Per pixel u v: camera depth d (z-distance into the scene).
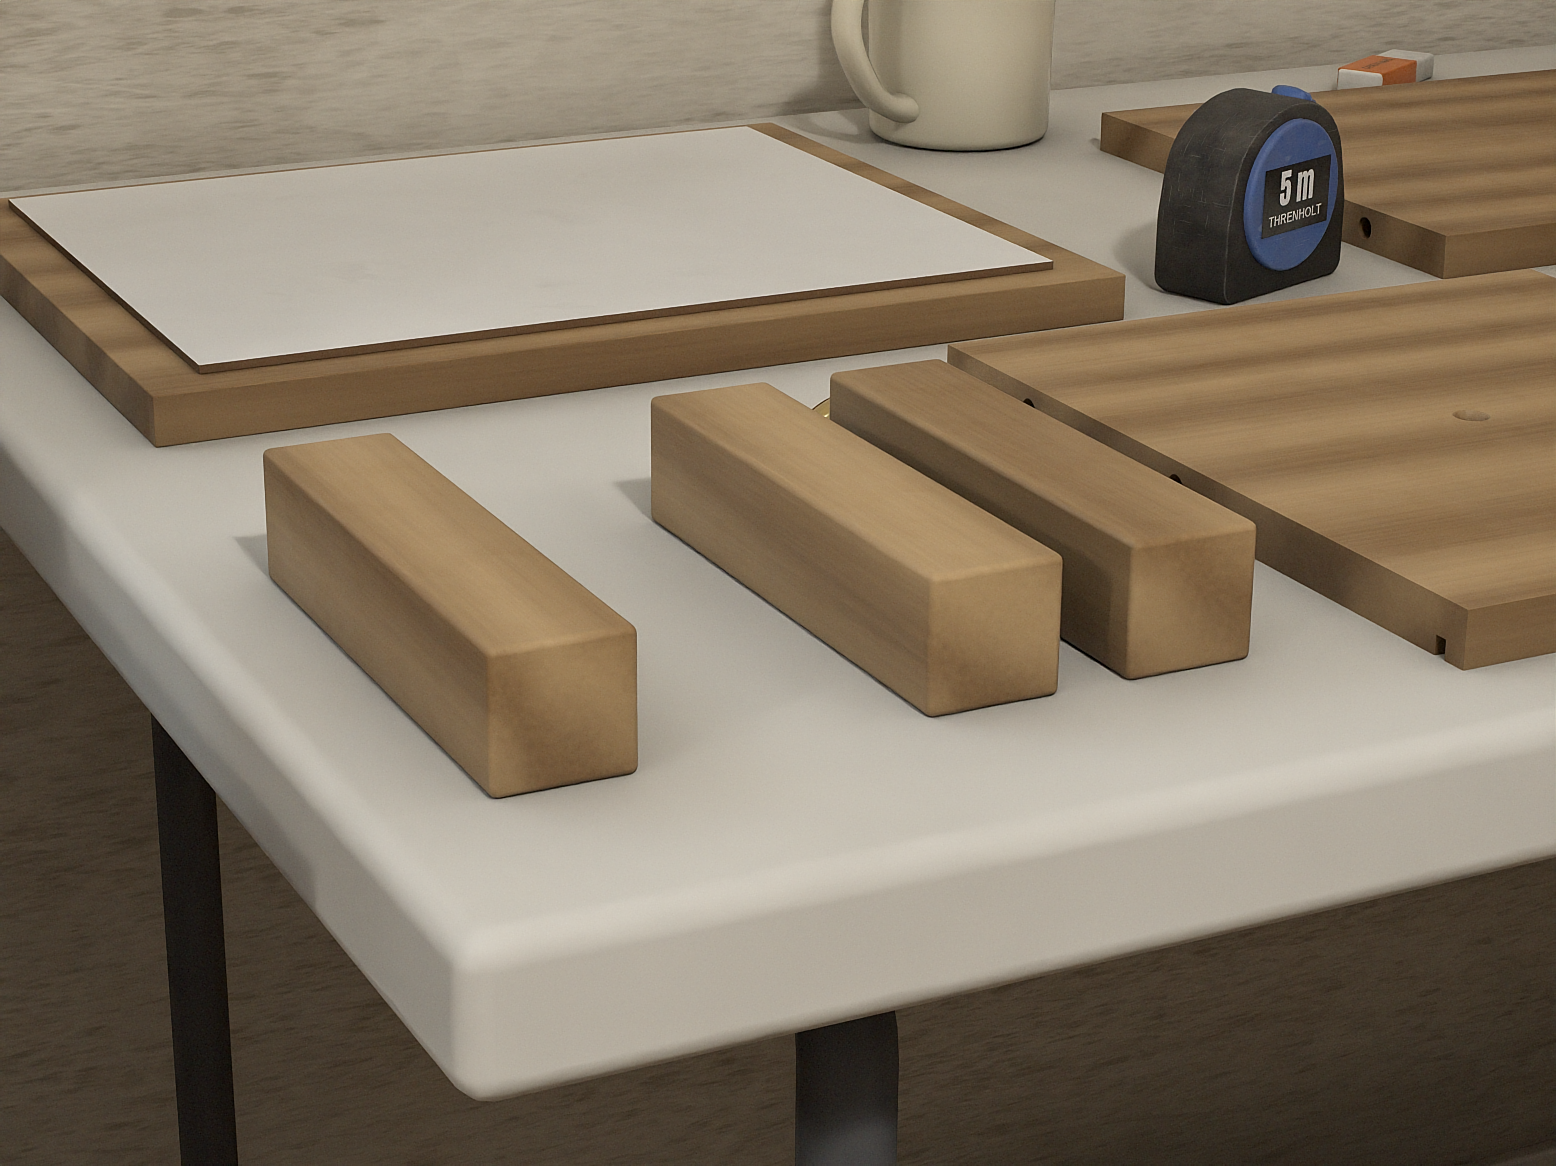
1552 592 0.795
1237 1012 1.722
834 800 0.713
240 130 1.321
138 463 0.935
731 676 0.782
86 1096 1.429
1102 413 0.934
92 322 1.019
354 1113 1.494
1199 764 0.733
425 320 1.012
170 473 0.927
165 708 0.832
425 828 0.697
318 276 1.062
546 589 0.734
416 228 1.125
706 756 0.735
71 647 1.359
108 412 0.982
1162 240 1.115
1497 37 1.595
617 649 0.712
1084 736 0.748
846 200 1.169
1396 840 0.748
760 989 0.680
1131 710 0.763
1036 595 0.759
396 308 1.025
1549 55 1.549
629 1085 1.559
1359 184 1.214
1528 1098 1.845
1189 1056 1.717
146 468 0.931
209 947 1.329
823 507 0.792
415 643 0.742
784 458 0.826
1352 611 0.827
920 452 0.858
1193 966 1.698
